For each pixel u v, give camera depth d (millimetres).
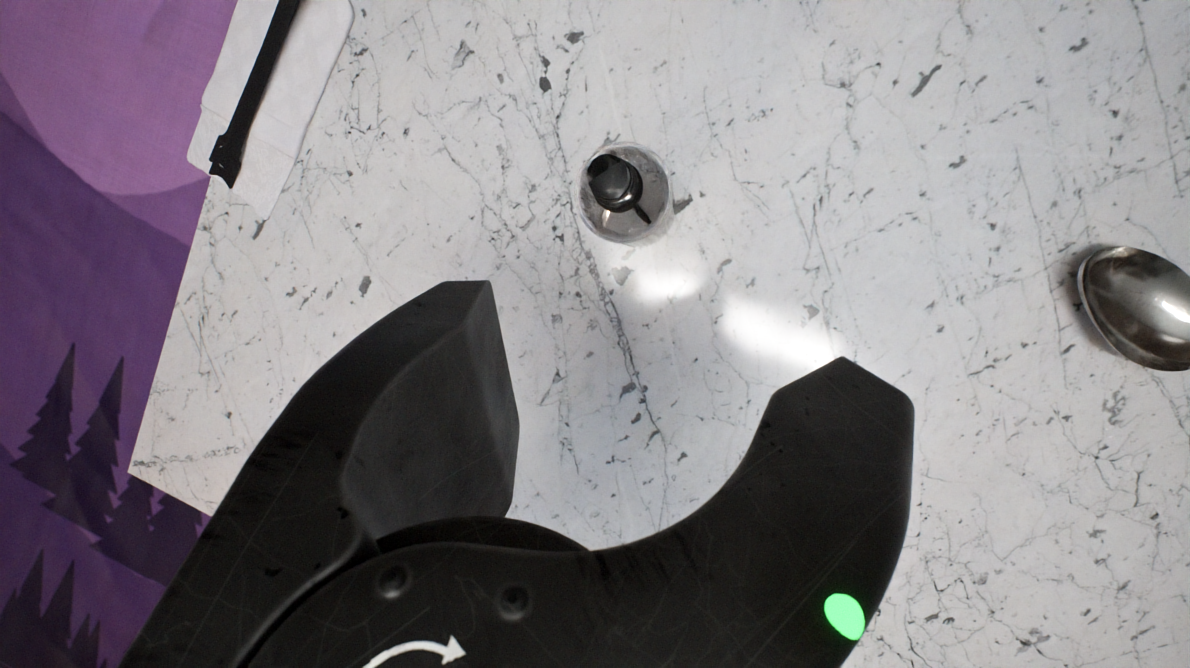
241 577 74
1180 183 298
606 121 340
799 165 326
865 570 73
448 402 122
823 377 107
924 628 351
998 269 317
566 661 64
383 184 367
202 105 376
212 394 409
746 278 339
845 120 319
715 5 322
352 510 81
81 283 415
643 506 369
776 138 326
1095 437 321
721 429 354
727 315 344
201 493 423
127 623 452
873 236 325
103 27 384
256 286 392
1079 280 291
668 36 328
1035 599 339
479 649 66
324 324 387
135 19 380
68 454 438
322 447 89
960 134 311
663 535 76
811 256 332
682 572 72
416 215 366
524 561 74
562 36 337
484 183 357
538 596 70
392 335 116
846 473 86
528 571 73
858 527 78
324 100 366
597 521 376
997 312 320
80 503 443
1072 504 328
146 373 417
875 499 83
